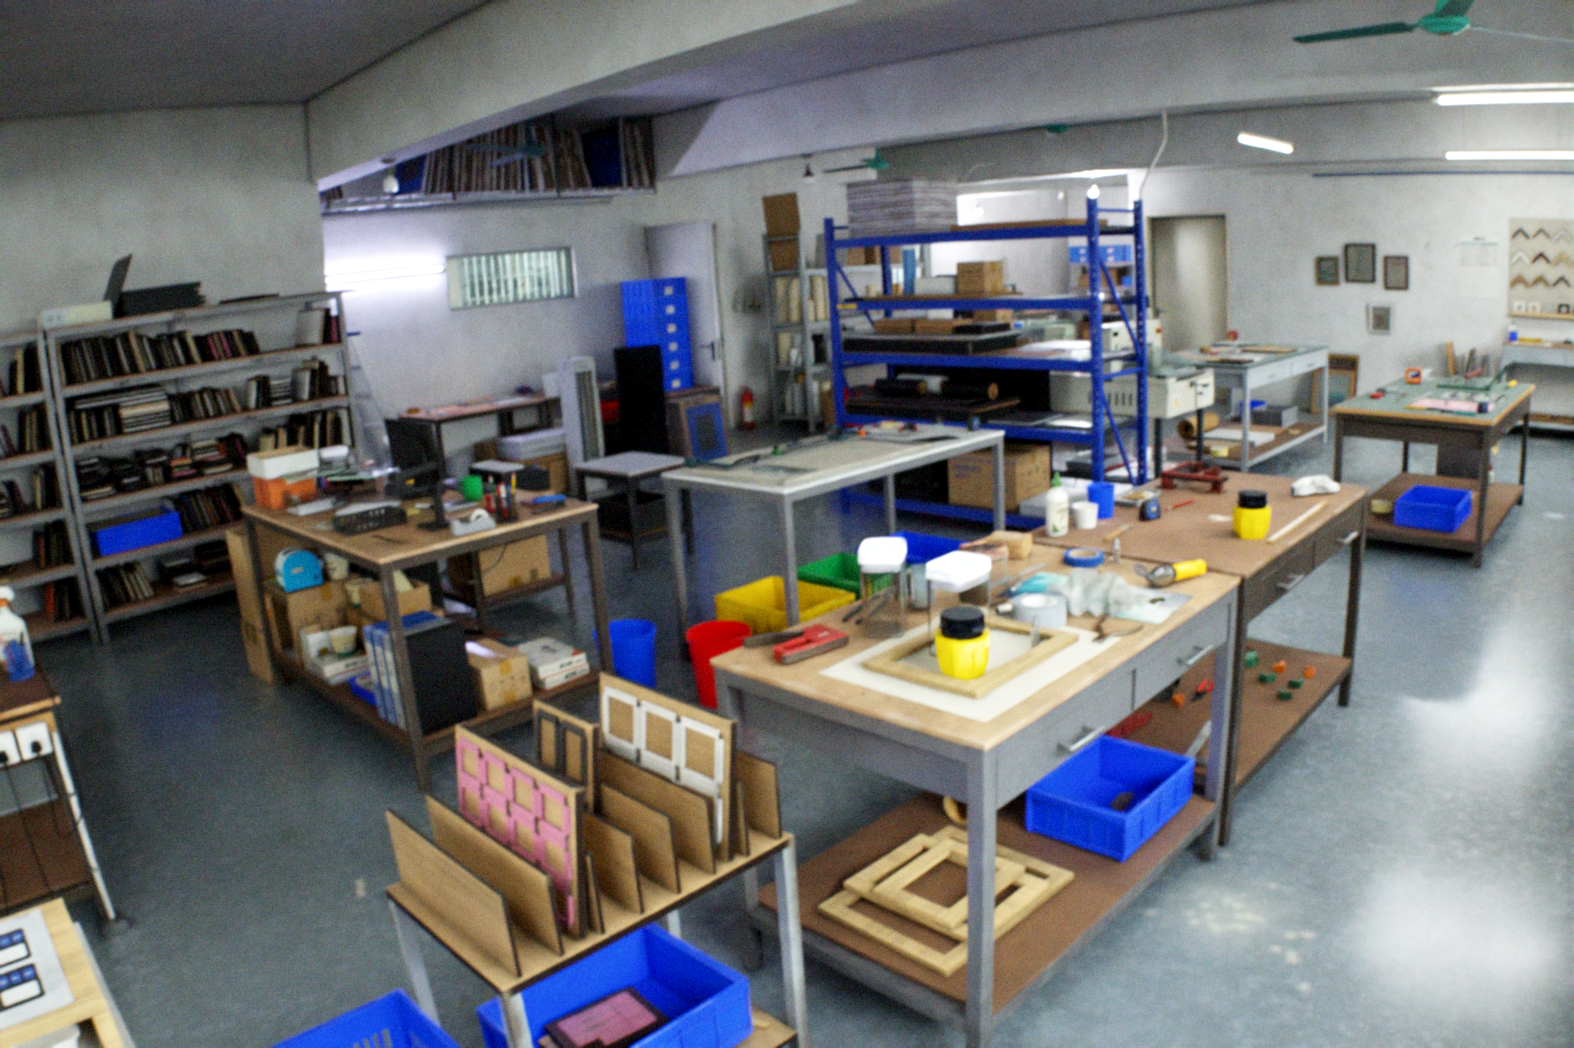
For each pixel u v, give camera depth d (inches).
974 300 246.08
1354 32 151.68
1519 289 343.95
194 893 117.75
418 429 170.22
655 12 158.58
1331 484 139.03
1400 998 86.35
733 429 452.13
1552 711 137.40
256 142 253.52
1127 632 93.52
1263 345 346.12
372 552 139.18
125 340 214.37
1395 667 160.33
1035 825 109.76
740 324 447.60
